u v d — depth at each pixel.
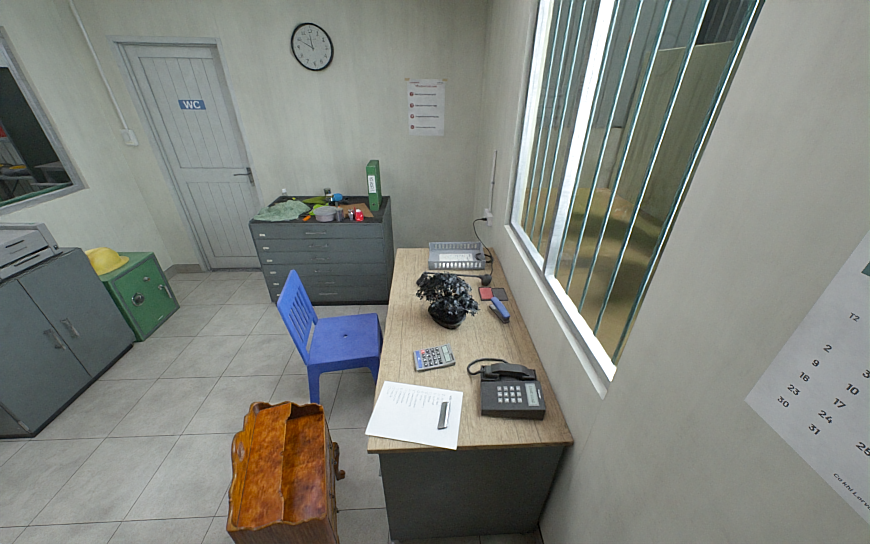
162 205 2.899
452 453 1.043
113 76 2.402
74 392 1.919
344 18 2.301
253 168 2.780
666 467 0.635
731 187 0.494
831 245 0.373
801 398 0.404
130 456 1.674
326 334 1.884
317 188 2.894
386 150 2.762
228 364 2.220
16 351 1.649
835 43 0.368
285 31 2.320
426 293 1.442
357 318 2.014
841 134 0.363
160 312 2.549
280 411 1.233
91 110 2.422
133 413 1.887
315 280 2.637
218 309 2.743
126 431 1.792
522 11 1.509
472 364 1.288
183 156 2.772
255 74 2.441
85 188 2.401
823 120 0.379
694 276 0.564
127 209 2.707
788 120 0.416
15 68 1.996
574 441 1.029
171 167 2.801
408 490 1.144
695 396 0.564
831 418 0.374
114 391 2.017
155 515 1.451
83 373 1.970
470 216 3.103
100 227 2.479
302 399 1.987
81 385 1.958
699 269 0.553
